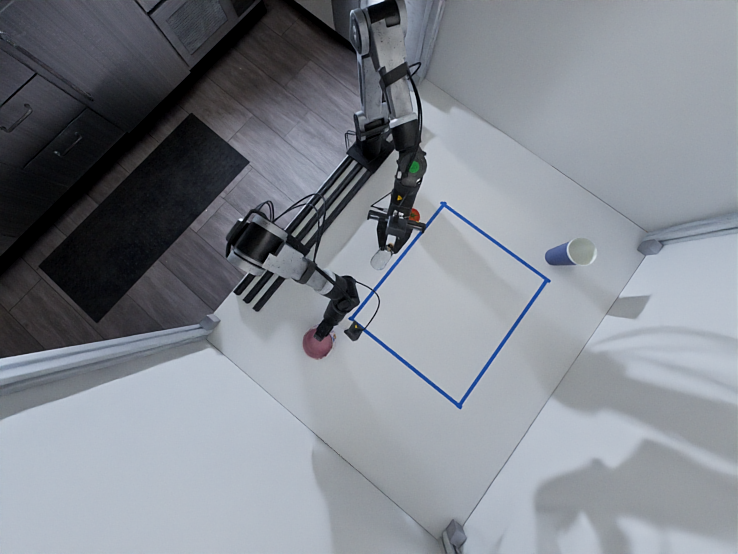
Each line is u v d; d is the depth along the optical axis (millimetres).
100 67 1274
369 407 776
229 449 525
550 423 718
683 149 599
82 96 1292
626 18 493
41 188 1431
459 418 770
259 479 513
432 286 818
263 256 399
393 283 820
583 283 815
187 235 1633
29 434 340
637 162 685
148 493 372
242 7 1666
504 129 866
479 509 727
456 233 837
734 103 492
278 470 563
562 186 853
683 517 416
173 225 1635
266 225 390
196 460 460
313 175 1674
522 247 830
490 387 780
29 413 358
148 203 1654
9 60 1070
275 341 802
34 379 384
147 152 1703
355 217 847
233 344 802
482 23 655
